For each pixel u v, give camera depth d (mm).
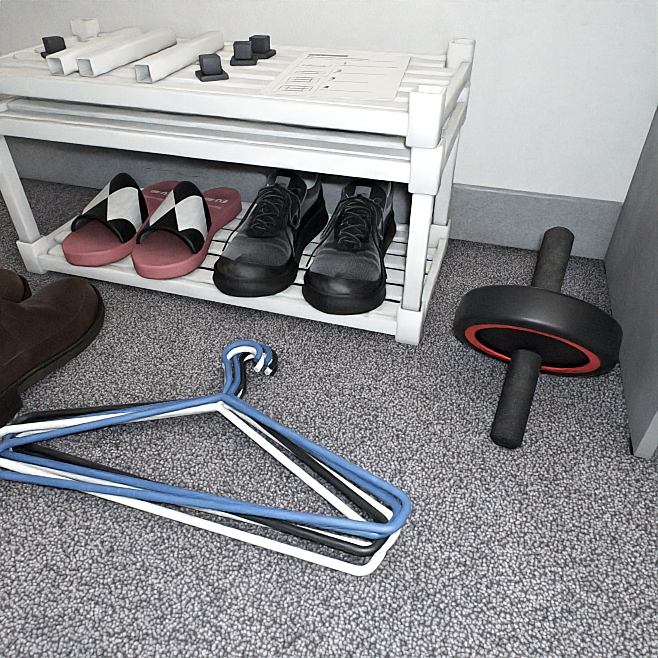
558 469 557
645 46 709
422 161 566
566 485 541
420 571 473
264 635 432
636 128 767
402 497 474
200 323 753
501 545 491
